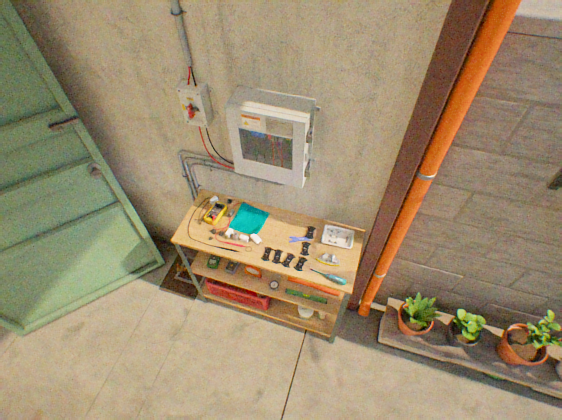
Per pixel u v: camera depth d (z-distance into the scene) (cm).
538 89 97.4
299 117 116.6
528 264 154.9
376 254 169.7
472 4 78.8
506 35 89.8
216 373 207.1
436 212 147.8
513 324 181.9
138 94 149.4
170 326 224.6
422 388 200.4
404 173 124.0
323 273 157.0
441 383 201.9
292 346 215.8
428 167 120.3
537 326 166.8
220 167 171.0
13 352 216.4
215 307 231.8
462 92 96.5
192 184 187.6
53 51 145.6
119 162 197.0
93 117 172.1
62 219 181.7
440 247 165.5
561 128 103.7
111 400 199.3
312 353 213.1
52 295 216.2
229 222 175.9
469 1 78.5
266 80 123.4
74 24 131.1
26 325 221.7
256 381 204.1
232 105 121.2
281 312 216.8
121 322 226.7
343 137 132.3
